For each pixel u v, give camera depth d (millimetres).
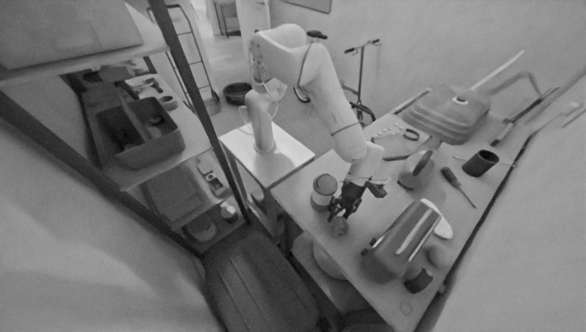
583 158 523
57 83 988
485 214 782
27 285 313
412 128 1072
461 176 856
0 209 346
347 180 608
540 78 1285
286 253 1444
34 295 314
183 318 721
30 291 312
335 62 2439
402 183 796
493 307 388
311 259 1275
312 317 1019
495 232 608
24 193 413
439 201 771
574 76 1183
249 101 767
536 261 388
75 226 493
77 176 640
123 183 754
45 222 417
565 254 346
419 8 1572
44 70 456
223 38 4654
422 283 530
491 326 358
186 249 1244
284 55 446
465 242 668
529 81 1327
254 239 1279
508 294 382
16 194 394
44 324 302
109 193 714
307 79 478
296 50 443
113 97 1154
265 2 2626
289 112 2700
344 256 630
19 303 289
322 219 713
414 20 1635
